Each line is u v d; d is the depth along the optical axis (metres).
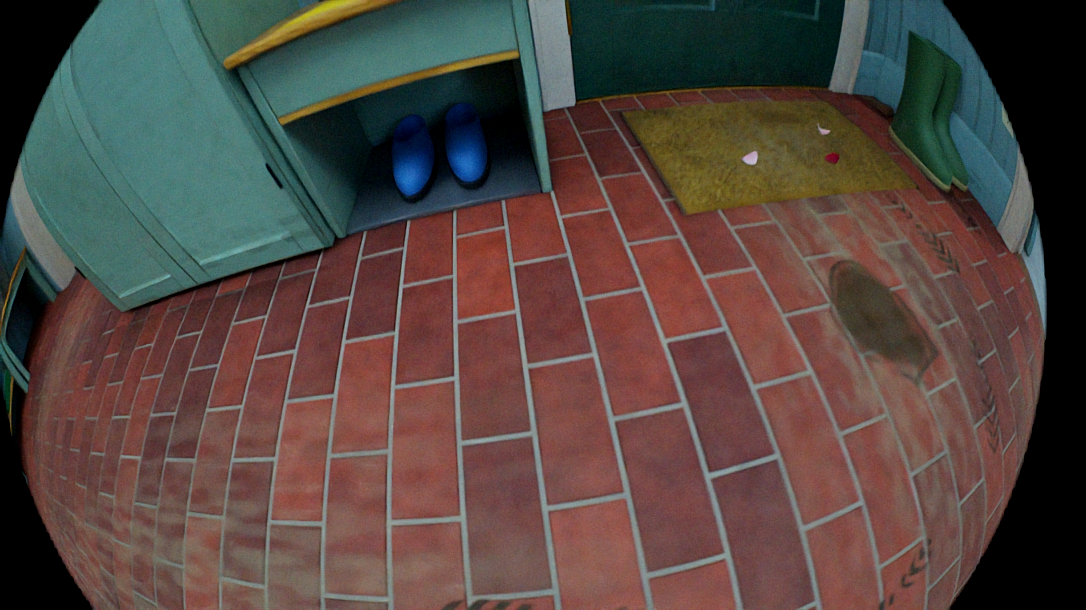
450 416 0.539
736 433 0.458
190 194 0.615
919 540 0.298
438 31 0.511
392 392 0.578
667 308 0.587
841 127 0.814
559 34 0.844
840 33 0.795
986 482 0.275
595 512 0.435
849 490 0.377
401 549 0.437
